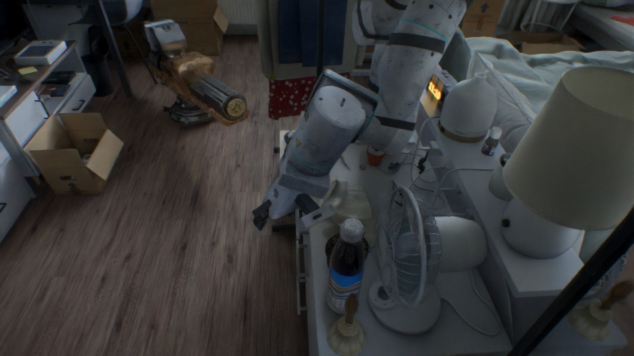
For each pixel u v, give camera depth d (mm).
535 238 619
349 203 1068
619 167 477
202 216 2015
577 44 3301
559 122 502
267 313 1621
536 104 1540
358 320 823
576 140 487
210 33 3295
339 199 1047
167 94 2920
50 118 2091
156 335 1538
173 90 2629
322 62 1349
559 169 515
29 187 2009
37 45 2269
